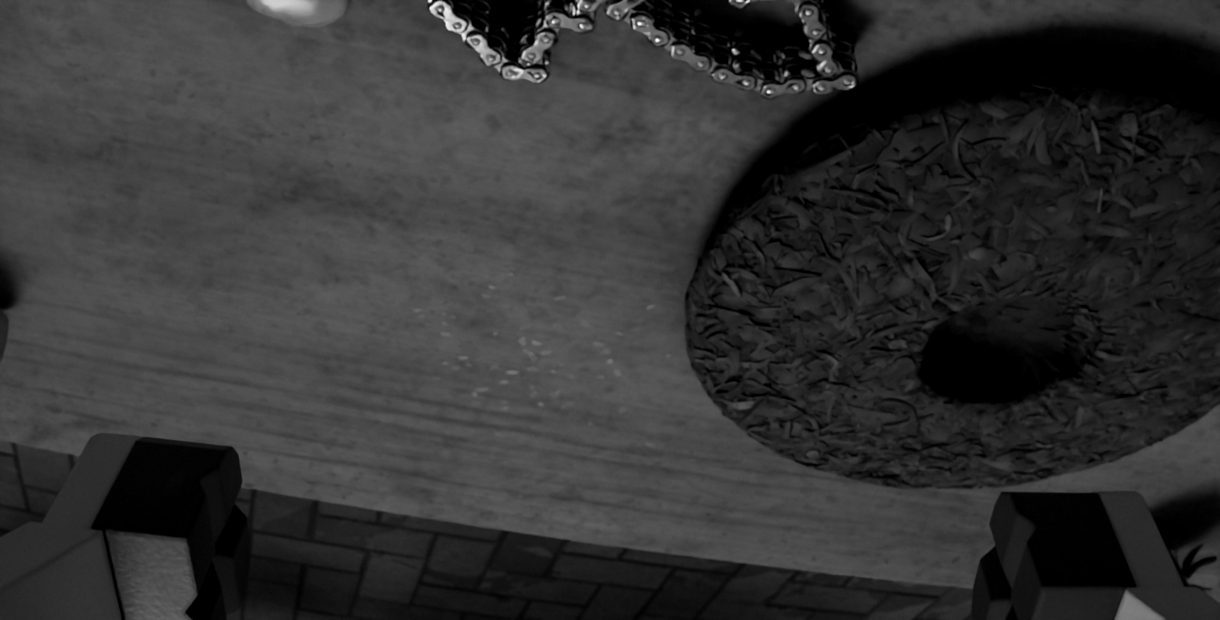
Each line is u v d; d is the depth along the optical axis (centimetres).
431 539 235.3
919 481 45.9
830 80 31.5
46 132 34.7
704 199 37.0
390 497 51.0
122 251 39.0
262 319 41.8
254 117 34.4
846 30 31.9
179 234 38.4
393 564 243.7
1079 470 45.7
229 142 35.2
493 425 46.6
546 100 34.0
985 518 52.2
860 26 31.7
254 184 36.6
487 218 37.8
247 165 36.0
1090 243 34.5
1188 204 33.5
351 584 251.9
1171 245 34.7
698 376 41.3
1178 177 32.8
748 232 35.6
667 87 33.6
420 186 36.7
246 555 13.2
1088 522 12.0
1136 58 32.1
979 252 34.8
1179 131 31.7
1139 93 31.2
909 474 45.3
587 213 37.5
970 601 256.6
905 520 52.2
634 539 53.5
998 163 32.7
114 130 34.7
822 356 39.0
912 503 51.1
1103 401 40.6
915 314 36.9
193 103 34.0
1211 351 38.9
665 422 46.3
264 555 243.1
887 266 35.6
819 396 40.8
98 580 11.2
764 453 48.0
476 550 238.2
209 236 38.4
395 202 37.2
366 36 32.2
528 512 51.8
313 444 48.0
